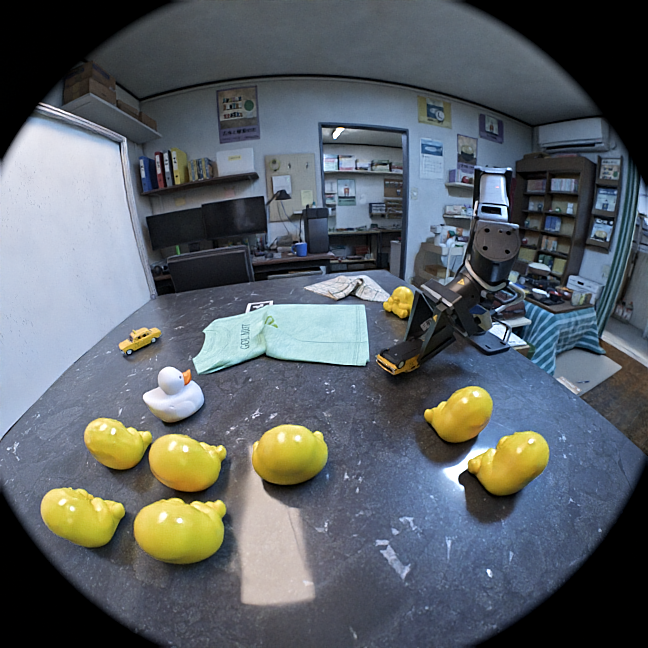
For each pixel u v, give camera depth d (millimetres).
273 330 474
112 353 482
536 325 1389
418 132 1801
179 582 124
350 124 1713
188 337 540
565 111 1199
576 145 1306
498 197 332
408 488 206
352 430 285
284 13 738
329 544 164
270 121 1624
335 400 336
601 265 1495
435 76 1352
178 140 1554
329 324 556
